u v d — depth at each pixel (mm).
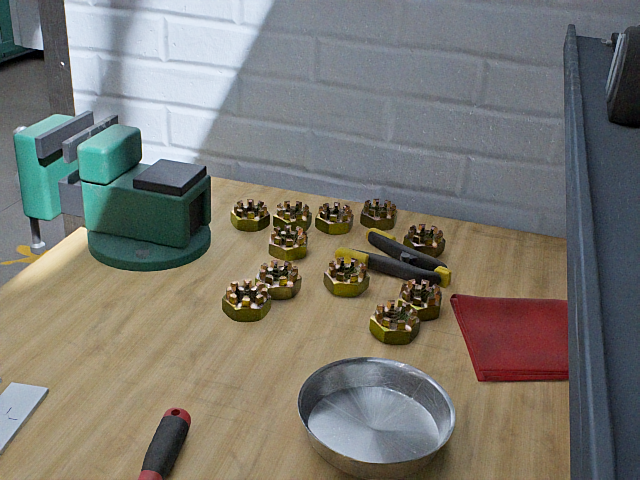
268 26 1169
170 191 948
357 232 1104
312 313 904
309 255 1033
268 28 1170
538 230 1190
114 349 817
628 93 554
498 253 1072
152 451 653
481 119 1138
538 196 1166
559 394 794
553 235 1187
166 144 1317
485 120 1137
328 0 1124
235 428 718
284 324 880
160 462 644
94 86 1307
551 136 1119
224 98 1245
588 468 229
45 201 1001
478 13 1072
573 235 394
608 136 541
